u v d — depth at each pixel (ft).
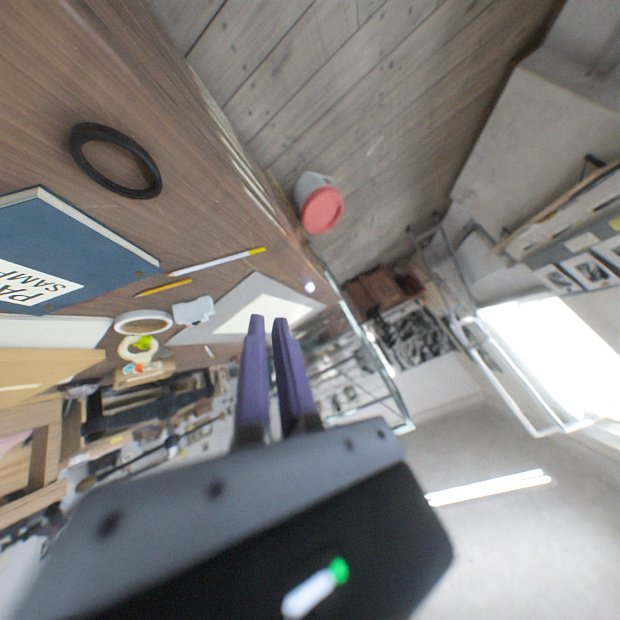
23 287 0.695
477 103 3.846
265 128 2.664
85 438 2.214
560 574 4.856
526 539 5.766
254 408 0.251
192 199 0.748
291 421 0.268
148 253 0.862
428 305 14.063
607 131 2.835
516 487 5.713
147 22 1.091
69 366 1.220
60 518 6.384
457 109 3.764
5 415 1.498
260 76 2.209
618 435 5.941
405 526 0.177
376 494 0.191
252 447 0.186
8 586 7.162
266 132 2.710
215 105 1.911
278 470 0.178
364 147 3.598
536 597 4.699
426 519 0.189
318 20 2.038
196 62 1.929
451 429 12.313
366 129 3.310
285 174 3.380
